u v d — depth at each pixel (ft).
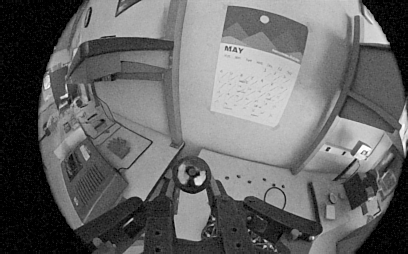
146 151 1.589
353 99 0.620
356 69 0.496
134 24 0.925
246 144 1.707
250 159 1.875
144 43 0.573
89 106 2.293
